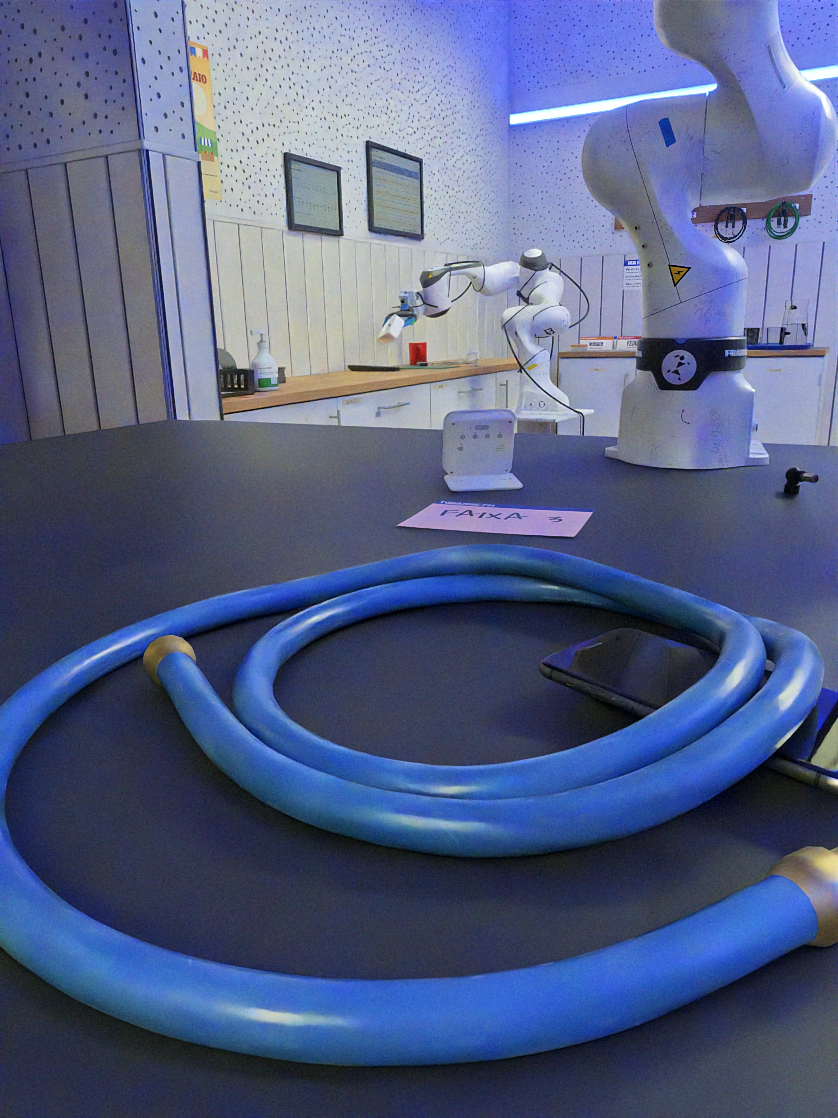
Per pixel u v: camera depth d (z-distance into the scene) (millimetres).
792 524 656
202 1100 178
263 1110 175
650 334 913
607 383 4030
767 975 208
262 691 339
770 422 3727
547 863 253
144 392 1670
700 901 235
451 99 3773
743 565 551
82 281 1673
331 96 2977
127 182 1552
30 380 1824
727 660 307
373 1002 181
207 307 1706
